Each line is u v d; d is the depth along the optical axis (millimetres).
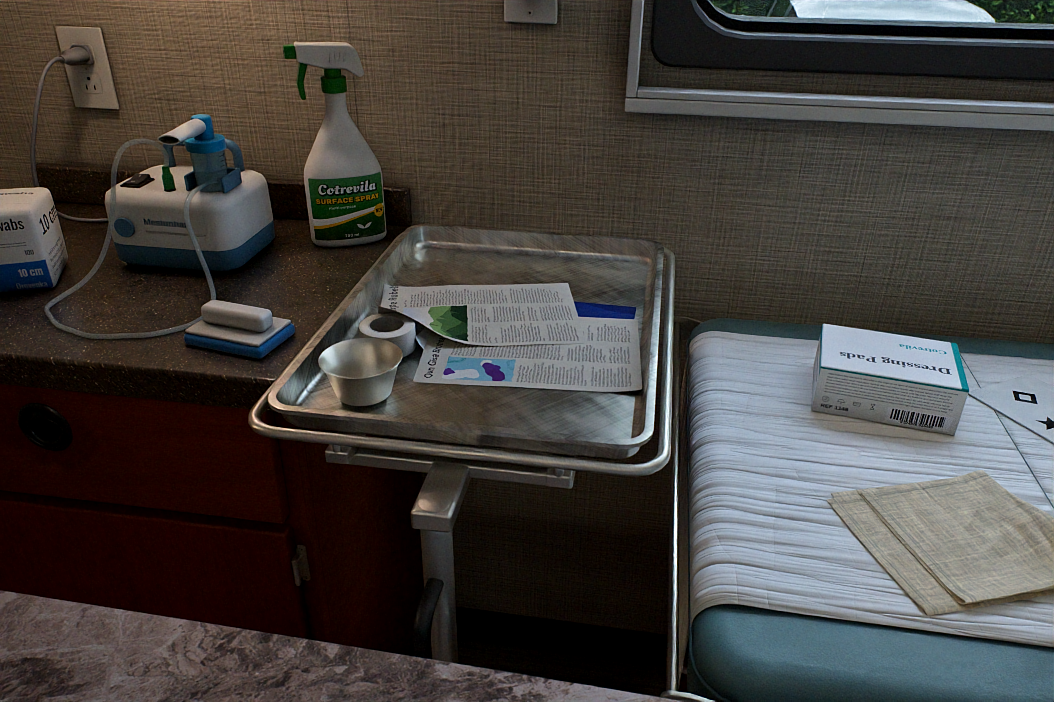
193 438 913
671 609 714
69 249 1141
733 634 661
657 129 1123
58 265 1040
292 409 667
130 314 969
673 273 947
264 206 1121
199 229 1037
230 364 869
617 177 1164
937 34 1042
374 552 1242
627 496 1430
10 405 933
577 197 1187
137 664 504
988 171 1081
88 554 1033
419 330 844
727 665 642
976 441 894
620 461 1397
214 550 993
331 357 727
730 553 735
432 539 629
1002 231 1115
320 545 1020
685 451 967
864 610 680
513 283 948
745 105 1048
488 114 1151
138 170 1270
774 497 806
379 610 1294
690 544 787
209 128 1014
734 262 1196
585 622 1591
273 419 903
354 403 708
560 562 1528
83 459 955
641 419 691
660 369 1300
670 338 806
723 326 1134
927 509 787
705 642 665
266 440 897
